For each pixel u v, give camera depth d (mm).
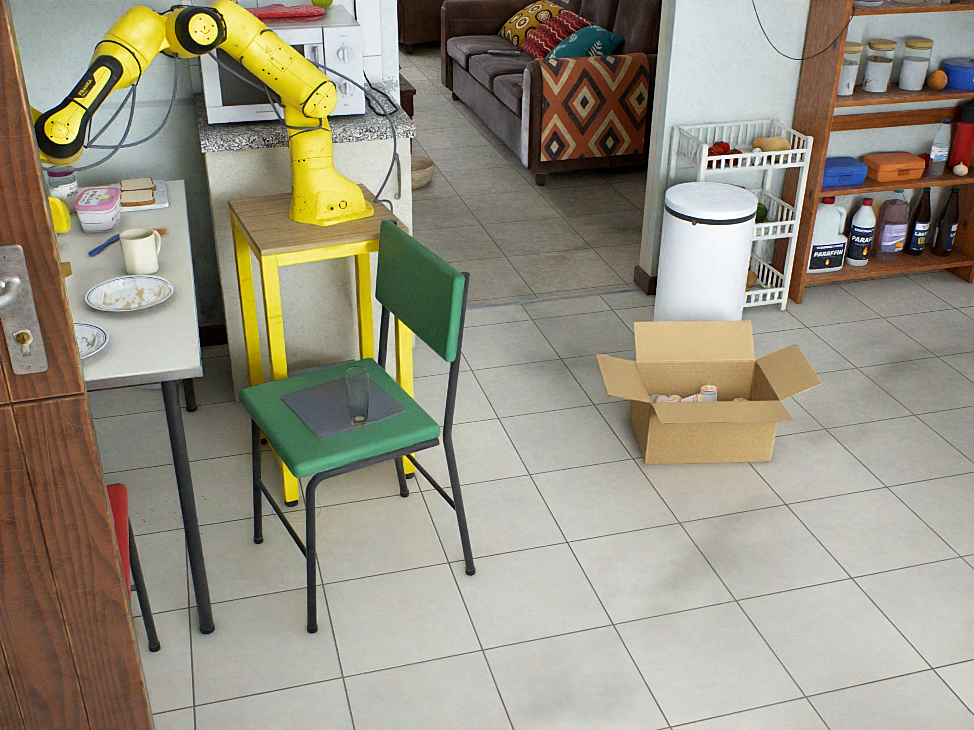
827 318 4041
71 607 1547
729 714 2296
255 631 2511
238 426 3321
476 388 3545
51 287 1318
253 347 3067
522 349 3796
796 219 3918
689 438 3112
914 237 4304
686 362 3283
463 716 2285
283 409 2497
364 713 2290
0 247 1272
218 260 3170
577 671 2405
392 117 3152
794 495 3017
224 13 2428
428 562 2741
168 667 2406
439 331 2379
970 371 3677
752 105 3956
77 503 1470
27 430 1397
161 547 2787
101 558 1524
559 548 2796
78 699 1629
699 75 3840
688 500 2991
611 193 5287
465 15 6547
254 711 2293
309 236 2649
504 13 6607
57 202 2253
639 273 4260
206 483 3046
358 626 2529
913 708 2315
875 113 4101
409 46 8068
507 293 4220
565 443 3249
